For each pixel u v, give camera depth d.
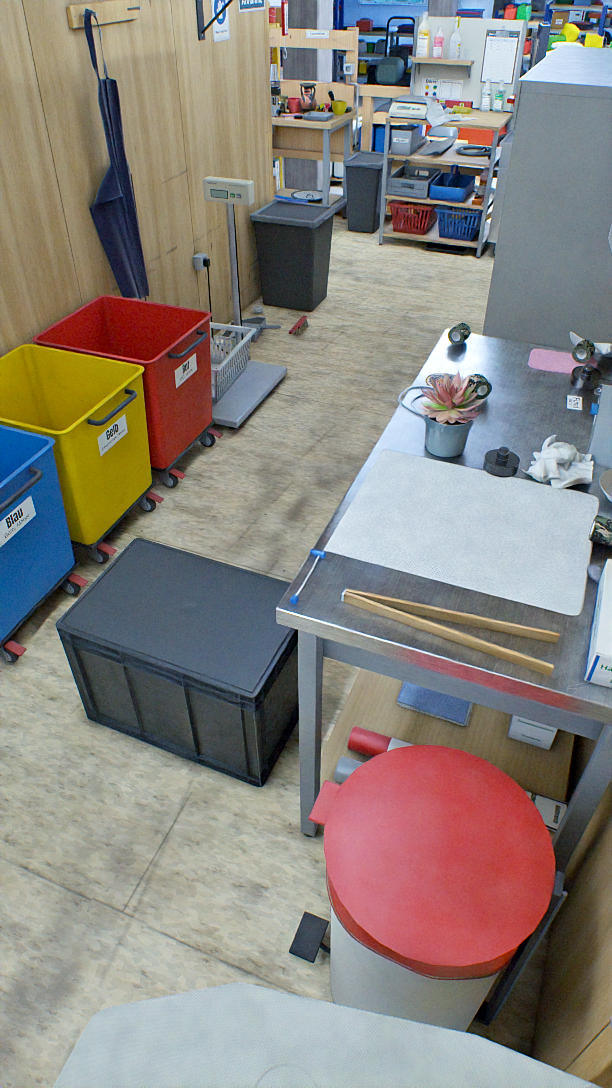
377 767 1.270
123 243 3.050
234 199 3.319
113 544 2.793
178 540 2.811
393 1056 0.767
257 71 3.911
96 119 2.837
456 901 1.083
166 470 2.964
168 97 3.234
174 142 3.367
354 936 1.123
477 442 1.731
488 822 1.180
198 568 2.066
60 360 2.712
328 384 3.766
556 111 1.952
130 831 1.902
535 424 1.794
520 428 1.780
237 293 3.648
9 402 2.724
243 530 2.856
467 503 1.545
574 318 2.276
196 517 2.920
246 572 2.050
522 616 1.294
